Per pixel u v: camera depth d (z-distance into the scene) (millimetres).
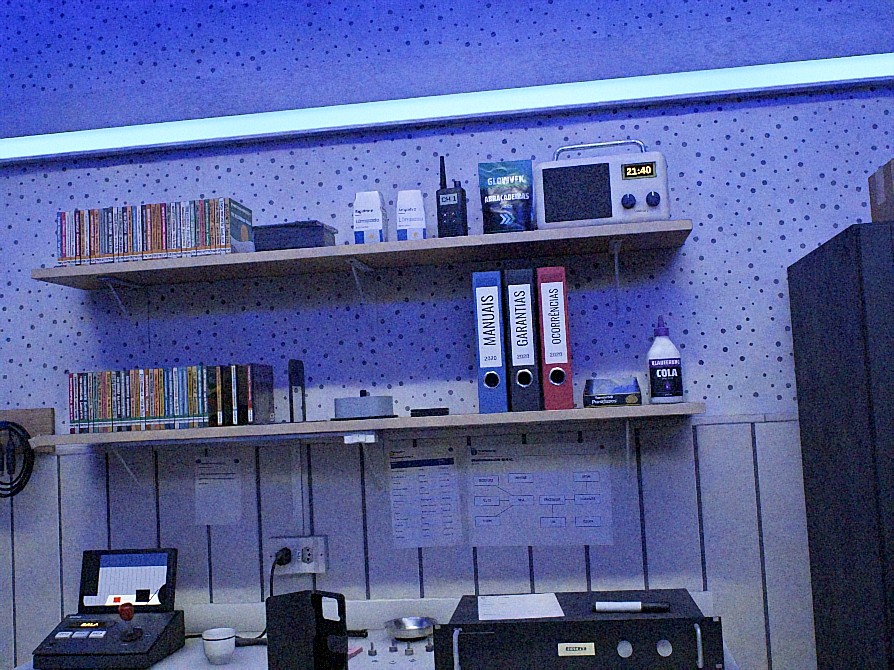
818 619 1884
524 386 1863
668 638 1637
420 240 1896
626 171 1923
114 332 2212
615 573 2016
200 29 2231
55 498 2204
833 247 1604
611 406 1868
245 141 2181
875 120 2004
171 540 2158
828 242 1635
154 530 2165
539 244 1909
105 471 2195
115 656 1827
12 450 2163
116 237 2042
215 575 2138
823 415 1745
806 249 2007
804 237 2009
